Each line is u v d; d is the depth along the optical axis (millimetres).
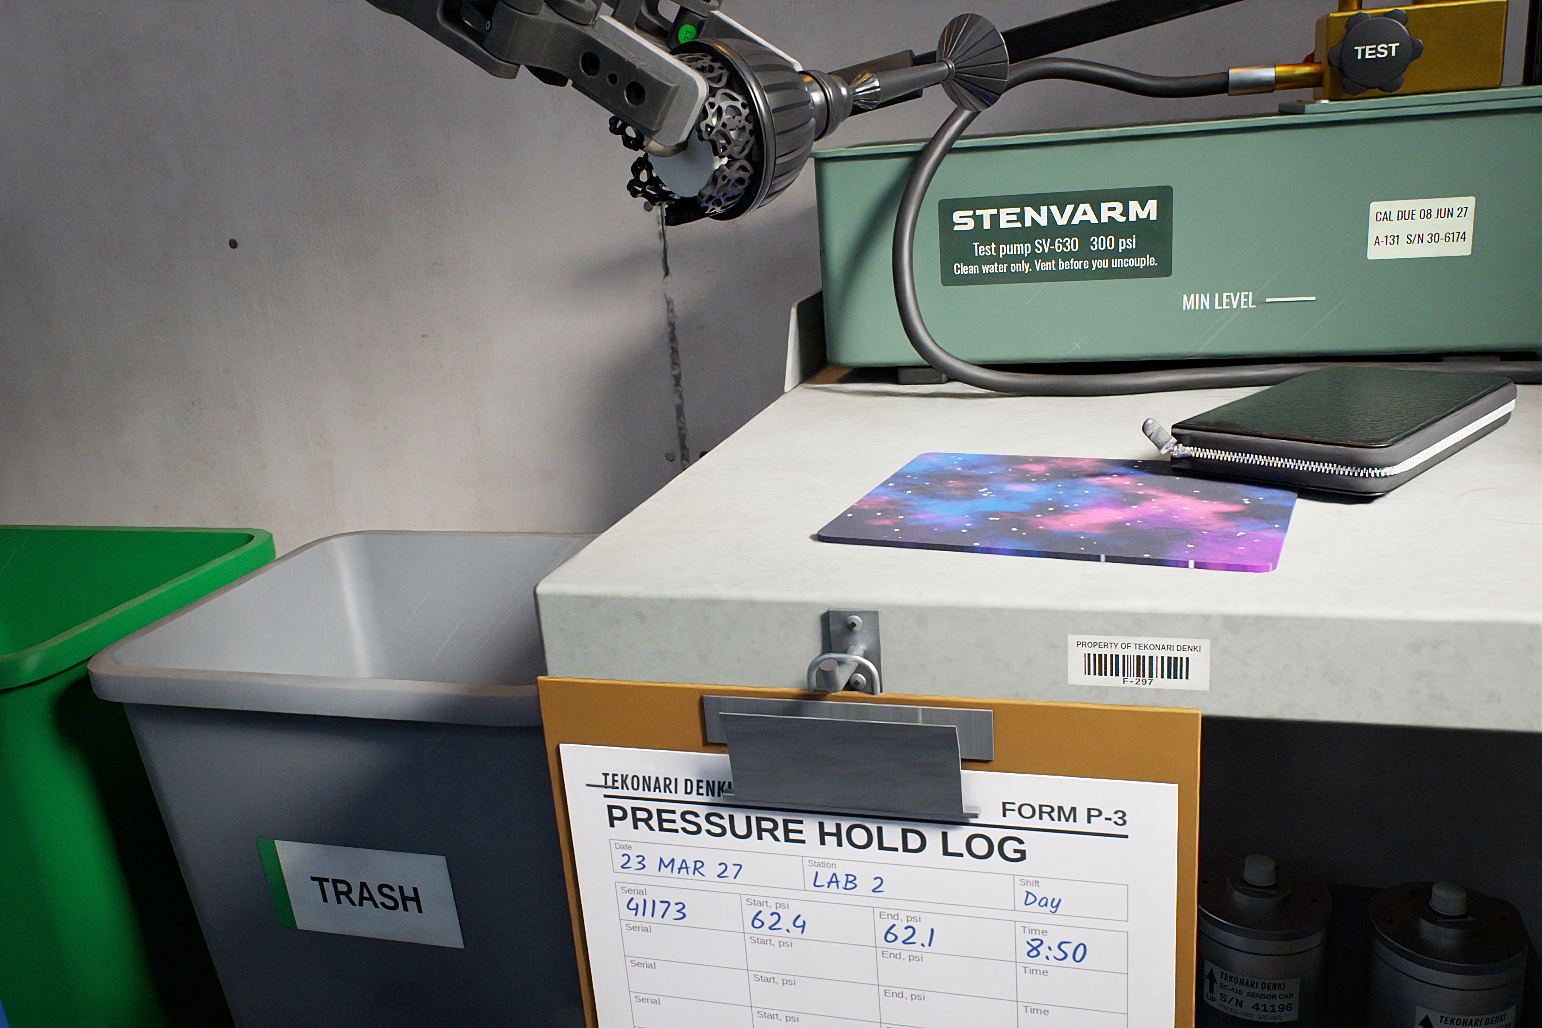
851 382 816
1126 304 737
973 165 737
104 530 1155
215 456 1225
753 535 523
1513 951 781
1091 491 536
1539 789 976
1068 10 905
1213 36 885
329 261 1128
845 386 805
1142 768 414
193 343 1194
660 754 462
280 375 1178
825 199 767
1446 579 420
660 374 1074
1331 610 406
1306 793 1027
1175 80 757
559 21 363
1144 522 491
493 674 1075
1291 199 697
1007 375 730
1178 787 412
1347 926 958
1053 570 457
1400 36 667
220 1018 1083
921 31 936
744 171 390
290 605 1023
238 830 851
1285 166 693
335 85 1077
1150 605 422
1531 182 663
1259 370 709
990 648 441
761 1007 484
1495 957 777
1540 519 469
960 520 511
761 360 1045
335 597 1075
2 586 1203
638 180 413
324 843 834
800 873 461
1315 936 825
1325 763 1016
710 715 451
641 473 1106
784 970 476
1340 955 955
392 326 1130
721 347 1051
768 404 1055
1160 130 701
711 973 486
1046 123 931
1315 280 705
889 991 466
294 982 890
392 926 843
